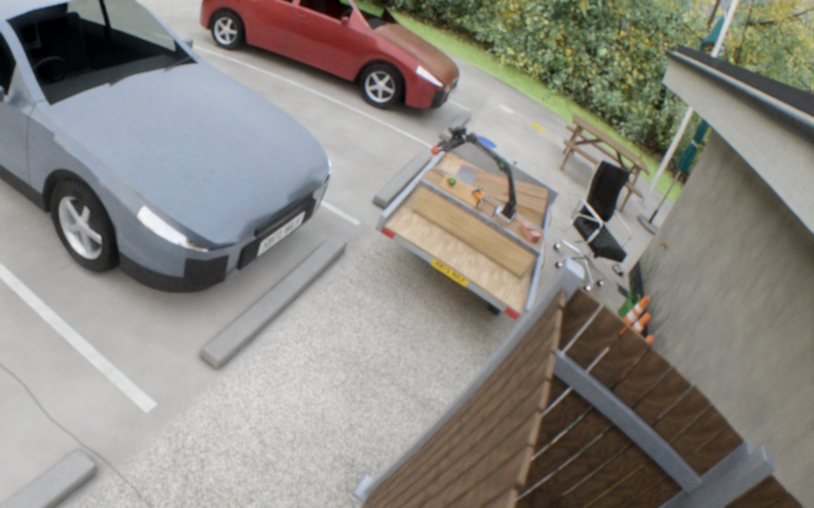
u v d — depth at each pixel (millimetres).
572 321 1098
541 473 1355
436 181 2952
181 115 2954
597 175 2975
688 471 787
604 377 1049
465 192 2879
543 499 1375
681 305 2148
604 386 1056
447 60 5437
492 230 2670
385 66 5241
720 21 2419
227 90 3337
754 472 514
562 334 1141
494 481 763
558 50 7968
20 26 4545
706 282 1838
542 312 1123
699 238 2102
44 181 3040
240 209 2579
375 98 5594
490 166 3652
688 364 1781
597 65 7911
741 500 592
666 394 857
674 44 5193
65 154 2711
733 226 1582
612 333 989
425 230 2940
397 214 3052
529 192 3178
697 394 753
